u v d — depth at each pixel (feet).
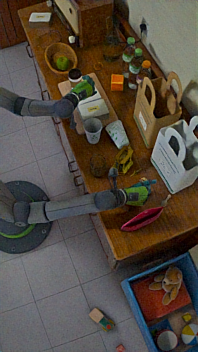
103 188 4.165
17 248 6.598
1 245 6.620
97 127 4.335
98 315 5.869
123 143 4.241
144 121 4.161
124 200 3.583
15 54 9.107
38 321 6.121
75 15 4.444
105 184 4.188
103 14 4.602
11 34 8.851
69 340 5.969
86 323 6.115
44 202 3.669
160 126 3.884
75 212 3.521
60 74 4.855
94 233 6.895
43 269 6.569
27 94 8.453
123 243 3.868
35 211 3.580
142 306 5.746
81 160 4.332
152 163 4.313
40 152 7.712
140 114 4.245
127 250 3.832
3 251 6.570
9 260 6.639
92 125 4.326
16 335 5.988
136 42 4.818
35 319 6.136
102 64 5.054
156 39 4.355
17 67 8.879
